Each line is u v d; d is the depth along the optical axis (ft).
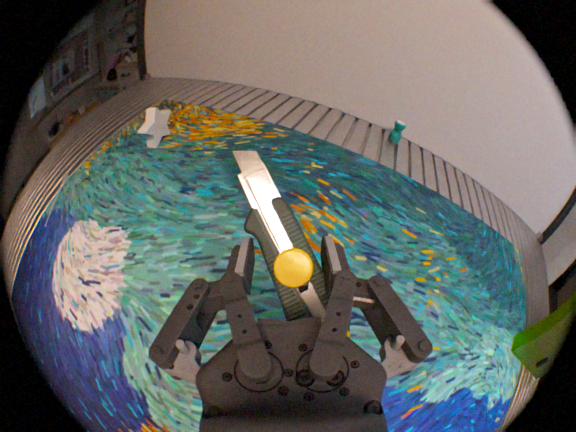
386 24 1.043
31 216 0.718
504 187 1.455
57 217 0.805
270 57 1.639
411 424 0.516
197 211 1.006
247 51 1.644
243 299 0.342
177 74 2.062
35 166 4.112
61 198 0.890
